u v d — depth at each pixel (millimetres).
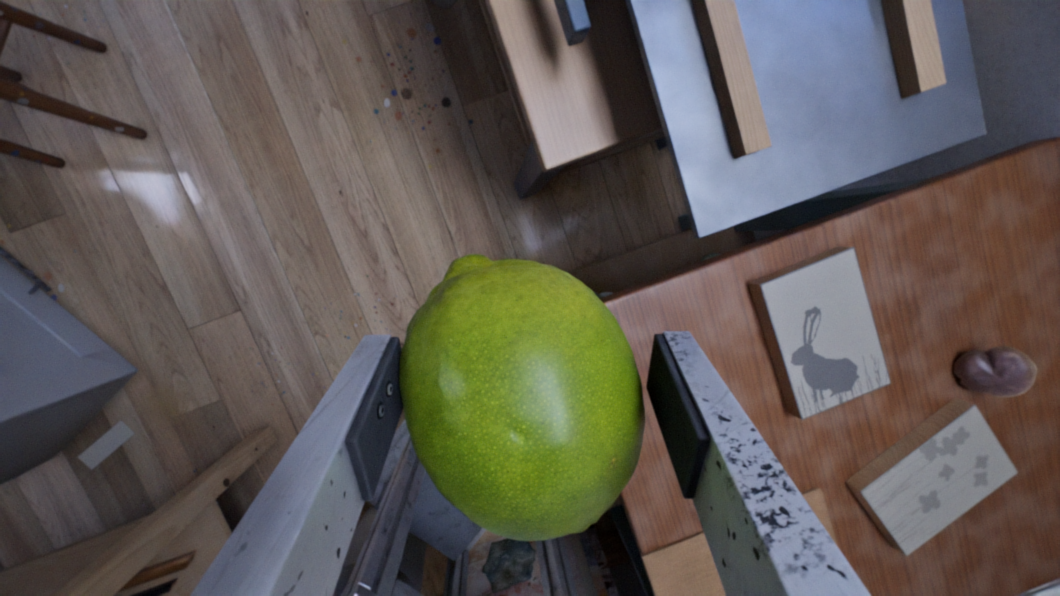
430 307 101
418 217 1225
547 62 512
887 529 485
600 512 96
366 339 105
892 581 520
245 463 1120
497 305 92
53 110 926
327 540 72
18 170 1140
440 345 91
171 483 1275
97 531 1279
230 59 1140
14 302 1095
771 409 480
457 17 1164
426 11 1157
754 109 399
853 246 462
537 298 94
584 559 1216
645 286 456
